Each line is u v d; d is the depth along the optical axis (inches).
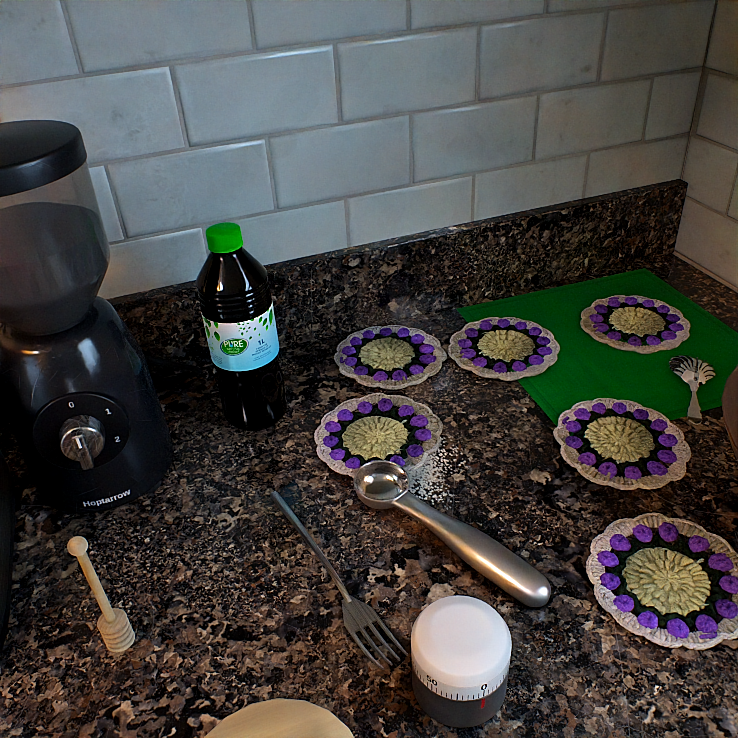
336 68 26.53
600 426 25.98
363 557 21.75
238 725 13.09
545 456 25.01
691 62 31.95
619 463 24.33
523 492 23.64
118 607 20.66
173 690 18.43
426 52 27.36
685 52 31.55
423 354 30.34
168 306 28.48
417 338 31.16
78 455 20.62
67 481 22.44
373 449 25.52
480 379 28.95
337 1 25.18
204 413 28.04
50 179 17.77
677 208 35.56
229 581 21.25
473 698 16.34
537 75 29.57
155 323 28.68
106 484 22.78
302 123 27.13
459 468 24.75
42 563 22.16
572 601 20.05
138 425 22.82
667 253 37.01
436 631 16.75
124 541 22.76
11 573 21.42
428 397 28.15
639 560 20.92
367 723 17.46
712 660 18.30
